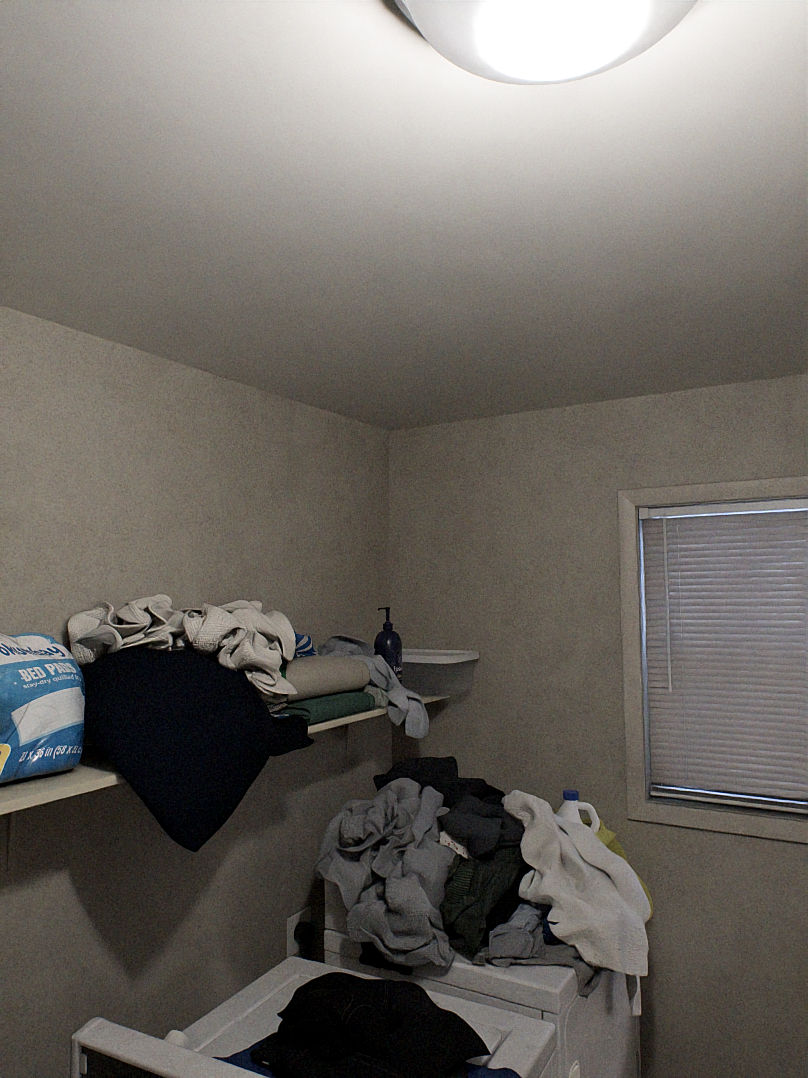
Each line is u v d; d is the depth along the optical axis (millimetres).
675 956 2369
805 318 1805
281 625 1987
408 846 2061
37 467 1719
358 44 885
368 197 1228
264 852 2293
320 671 2111
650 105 1003
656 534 2489
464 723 2771
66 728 1503
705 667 2390
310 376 2238
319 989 1510
